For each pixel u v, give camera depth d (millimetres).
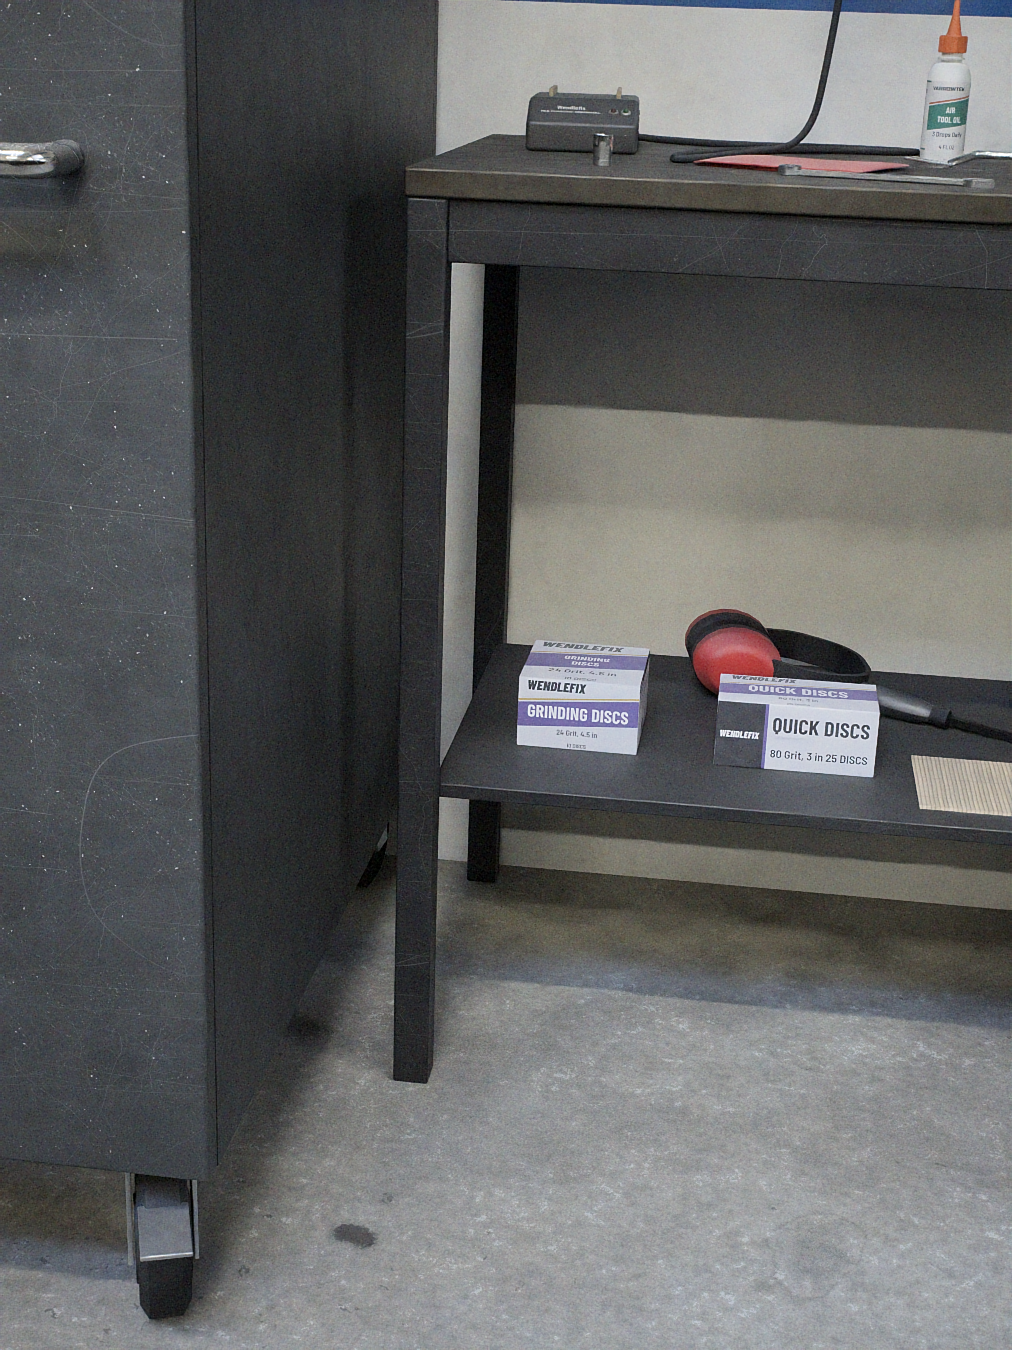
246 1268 1637
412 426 1707
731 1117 1888
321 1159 1795
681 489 2240
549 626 2318
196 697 1349
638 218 1627
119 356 1275
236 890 1494
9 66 1223
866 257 1612
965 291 2124
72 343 1277
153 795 1378
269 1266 1641
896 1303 1622
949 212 1583
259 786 1542
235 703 1447
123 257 1253
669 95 2100
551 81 2113
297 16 1475
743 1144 1843
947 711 2036
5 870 1415
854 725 1893
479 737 1979
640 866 2404
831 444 2199
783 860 2374
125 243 1250
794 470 2215
